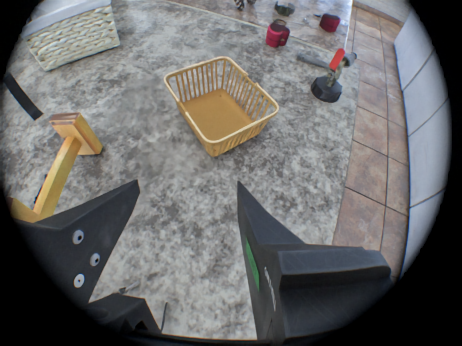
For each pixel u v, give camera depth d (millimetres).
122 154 343
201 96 421
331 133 400
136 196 121
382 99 1855
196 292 237
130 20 620
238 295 238
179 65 493
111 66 478
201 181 325
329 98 446
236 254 267
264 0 790
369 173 1368
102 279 234
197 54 524
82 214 80
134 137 364
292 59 541
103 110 396
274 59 534
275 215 301
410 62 1896
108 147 348
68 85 433
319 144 383
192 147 360
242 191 104
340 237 1109
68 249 70
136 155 344
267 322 51
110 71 467
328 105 447
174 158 345
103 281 233
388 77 2094
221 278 249
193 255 263
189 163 342
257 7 740
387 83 2023
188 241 273
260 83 473
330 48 604
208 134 374
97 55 502
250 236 75
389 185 1319
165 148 355
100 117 385
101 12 436
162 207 297
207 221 290
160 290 235
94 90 427
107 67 475
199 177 328
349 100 463
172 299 230
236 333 212
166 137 369
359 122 1648
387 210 1211
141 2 708
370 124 1645
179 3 725
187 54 521
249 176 335
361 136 1560
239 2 681
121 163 333
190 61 505
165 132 375
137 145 355
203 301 231
